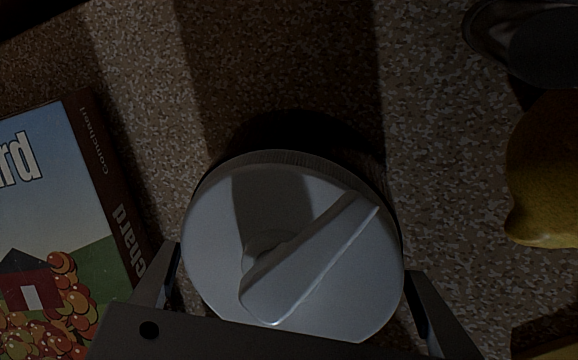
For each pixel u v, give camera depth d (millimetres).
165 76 331
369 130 282
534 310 263
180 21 319
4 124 334
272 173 219
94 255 321
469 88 257
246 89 309
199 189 242
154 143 345
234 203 230
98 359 153
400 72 270
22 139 329
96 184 314
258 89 306
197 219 240
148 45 333
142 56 336
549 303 260
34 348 362
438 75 262
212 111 321
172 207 348
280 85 299
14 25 524
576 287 253
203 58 317
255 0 296
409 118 272
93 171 316
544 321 262
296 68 293
